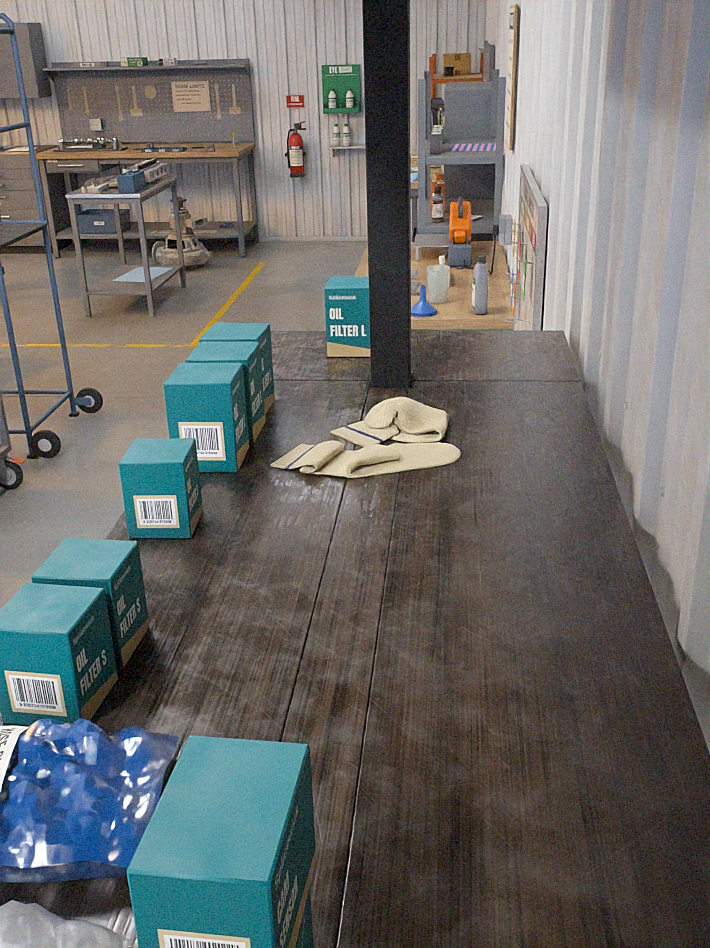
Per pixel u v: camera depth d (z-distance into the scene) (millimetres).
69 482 4458
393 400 1441
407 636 948
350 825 727
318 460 1301
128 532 1145
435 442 1381
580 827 718
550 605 992
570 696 857
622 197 1427
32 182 8886
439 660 910
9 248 9219
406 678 887
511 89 3884
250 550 1114
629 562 1066
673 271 1035
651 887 668
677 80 1054
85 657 828
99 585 874
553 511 1183
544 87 2675
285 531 1154
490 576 1047
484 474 1286
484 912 652
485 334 1871
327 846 708
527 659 908
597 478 1265
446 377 1647
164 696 873
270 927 473
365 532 1147
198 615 993
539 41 2870
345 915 653
